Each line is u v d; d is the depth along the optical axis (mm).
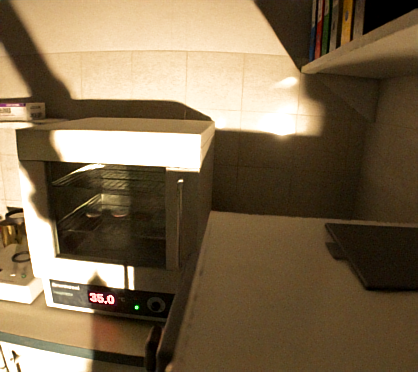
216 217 576
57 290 861
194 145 688
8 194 1332
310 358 256
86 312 894
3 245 1163
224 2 1068
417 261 413
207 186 953
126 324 860
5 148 1272
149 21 1102
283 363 251
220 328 292
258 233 515
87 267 792
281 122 1175
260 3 1061
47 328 807
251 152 1214
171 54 1130
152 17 1097
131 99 1186
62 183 819
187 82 1156
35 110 1107
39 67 1168
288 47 1099
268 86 1142
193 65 1137
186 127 825
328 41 797
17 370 830
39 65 1166
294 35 1085
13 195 1331
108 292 848
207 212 1018
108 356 755
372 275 376
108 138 695
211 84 1153
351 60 701
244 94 1155
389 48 512
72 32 1125
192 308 318
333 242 491
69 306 874
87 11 1101
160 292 799
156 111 1193
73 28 1121
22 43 1145
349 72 938
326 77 1041
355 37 589
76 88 1185
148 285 793
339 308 326
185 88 1163
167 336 381
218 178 1250
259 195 1259
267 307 326
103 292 849
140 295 843
